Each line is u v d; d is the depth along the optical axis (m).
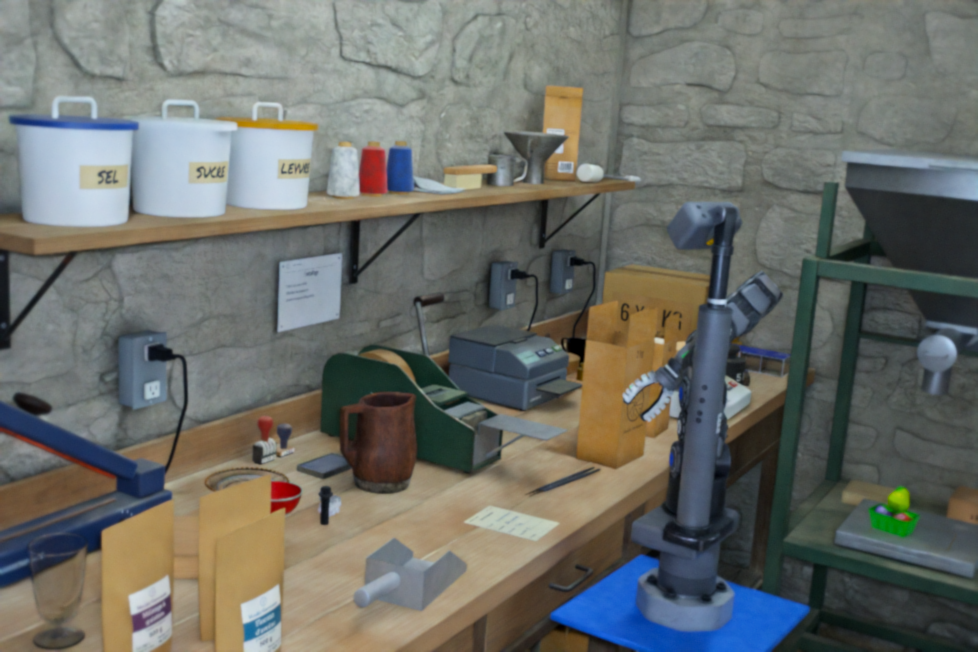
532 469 2.422
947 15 3.205
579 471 2.428
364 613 1.721
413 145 2.773
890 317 3.408
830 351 3.520
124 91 1.998
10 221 1.728
